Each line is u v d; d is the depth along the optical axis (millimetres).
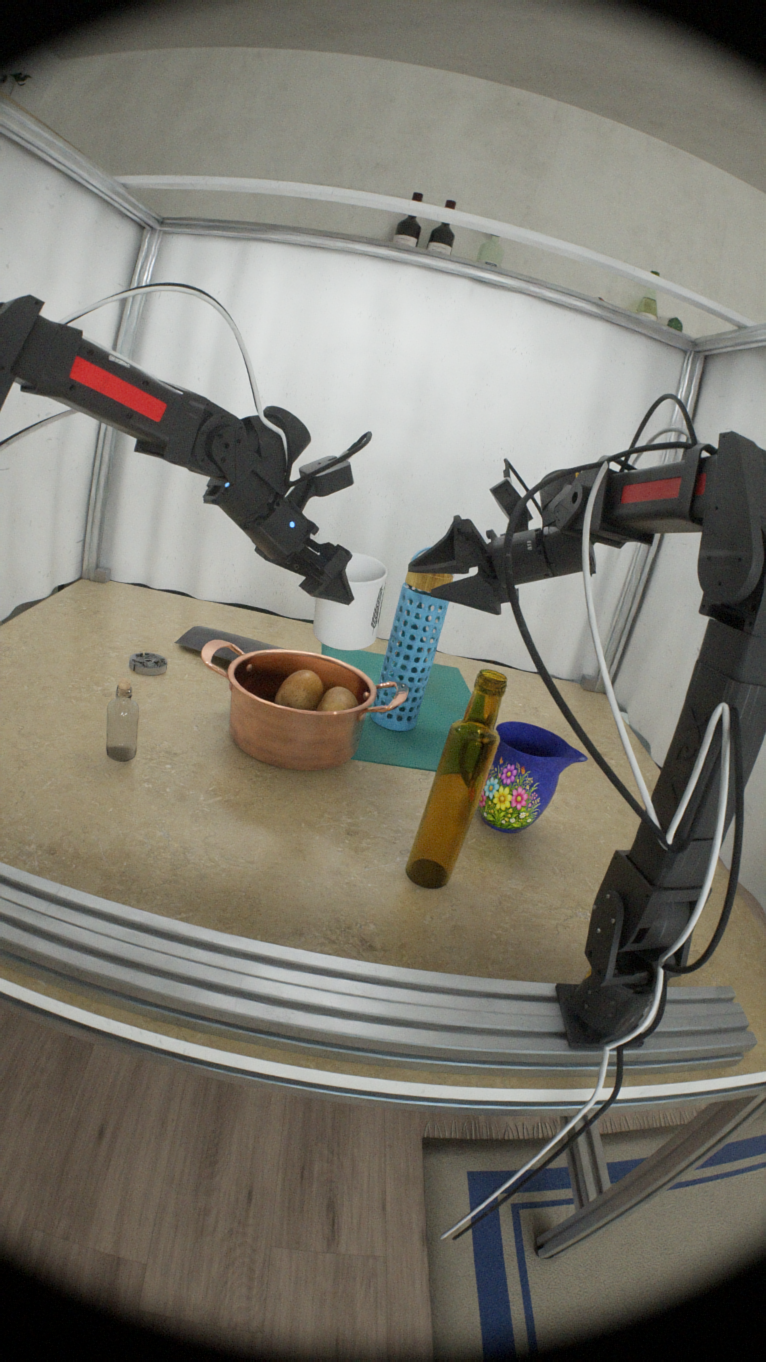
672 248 1595
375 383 1177
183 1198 719
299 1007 421
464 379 1178
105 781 670
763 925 1739
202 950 441
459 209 1580
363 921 572
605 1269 657
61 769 664
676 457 1163
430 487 1256
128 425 457
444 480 1258
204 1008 394
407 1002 440
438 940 567
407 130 1466
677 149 1438
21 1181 631
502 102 1412
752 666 352
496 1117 1015
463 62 1288
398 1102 433
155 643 1060
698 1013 458
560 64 1164
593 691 1356
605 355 1136
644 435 1202
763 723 366
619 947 404
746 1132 951
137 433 471
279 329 1144
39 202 656
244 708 781
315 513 1272
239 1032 403
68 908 444
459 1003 447
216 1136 862
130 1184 712
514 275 1045
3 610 987
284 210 1577
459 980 472
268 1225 711
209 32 1187
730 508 351
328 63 1349
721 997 481
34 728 722
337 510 1282
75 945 410
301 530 652
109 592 1243
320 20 1123
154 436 481
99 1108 838
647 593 1274
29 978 397
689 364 1090
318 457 1227
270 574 1335
